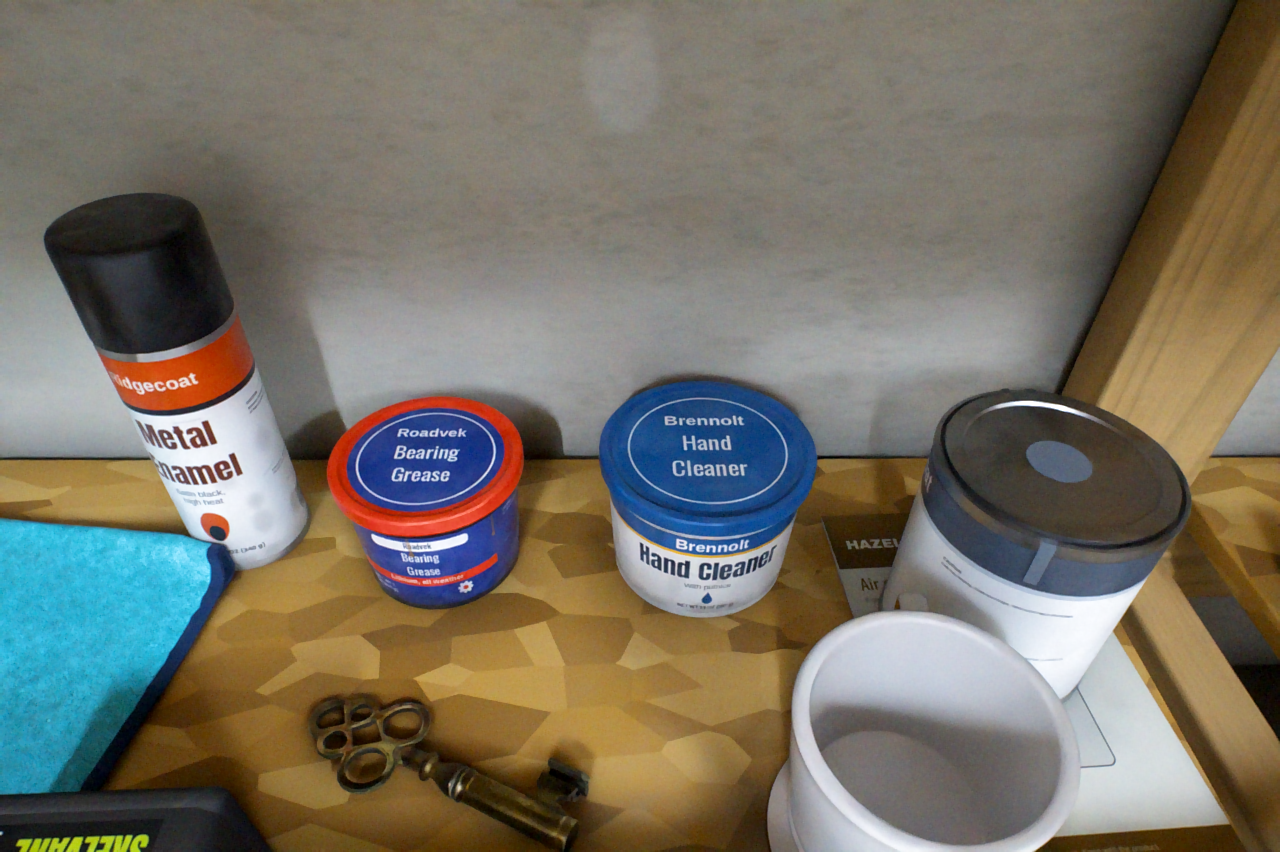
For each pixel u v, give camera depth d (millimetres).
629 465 425
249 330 491
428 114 411
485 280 473
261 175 429
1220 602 692
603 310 488
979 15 387
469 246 459
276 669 425
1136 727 407
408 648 436
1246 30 369
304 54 391
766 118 416
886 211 451
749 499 408
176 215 369
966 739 354
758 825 370
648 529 416
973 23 389
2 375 509
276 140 417
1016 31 392
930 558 385
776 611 459
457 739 398
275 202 439
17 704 398
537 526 505
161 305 365
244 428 425
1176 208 415
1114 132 425
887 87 408
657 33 389
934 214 453
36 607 441
